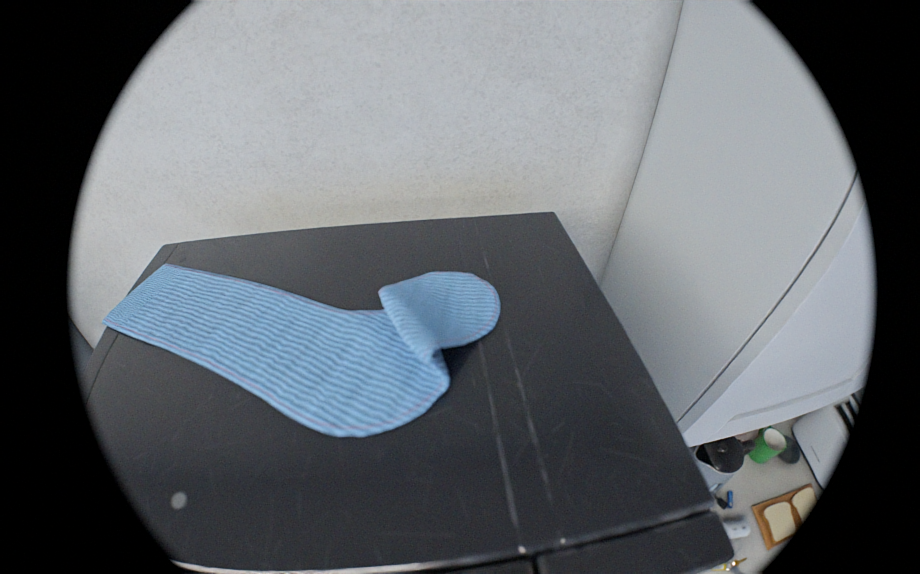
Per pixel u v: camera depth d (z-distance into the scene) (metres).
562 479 0.194
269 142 0.402
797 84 0.236
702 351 0.401
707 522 0.174
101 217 0.417
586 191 0.514
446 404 0.228
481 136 0.437
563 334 0.272
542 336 0.270
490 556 0.166
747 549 0.771
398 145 0.431
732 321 0.351
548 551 0.171
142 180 0.399
